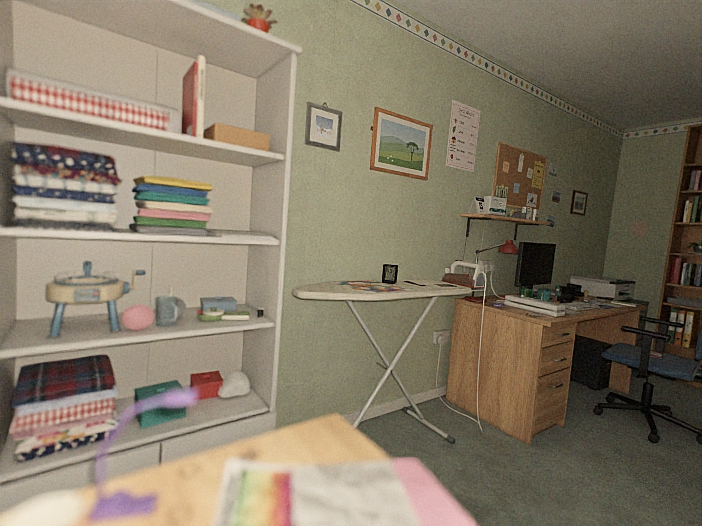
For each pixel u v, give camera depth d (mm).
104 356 1331
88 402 1142
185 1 1089
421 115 2226
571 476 1869
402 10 2051
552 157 3170
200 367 1592
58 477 1041
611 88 2953
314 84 1790
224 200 1570
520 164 2885
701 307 3224
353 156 1970
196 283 1542
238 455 672
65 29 1222
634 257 3844
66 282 1115
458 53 2350
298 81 1740
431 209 2372
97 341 1083
